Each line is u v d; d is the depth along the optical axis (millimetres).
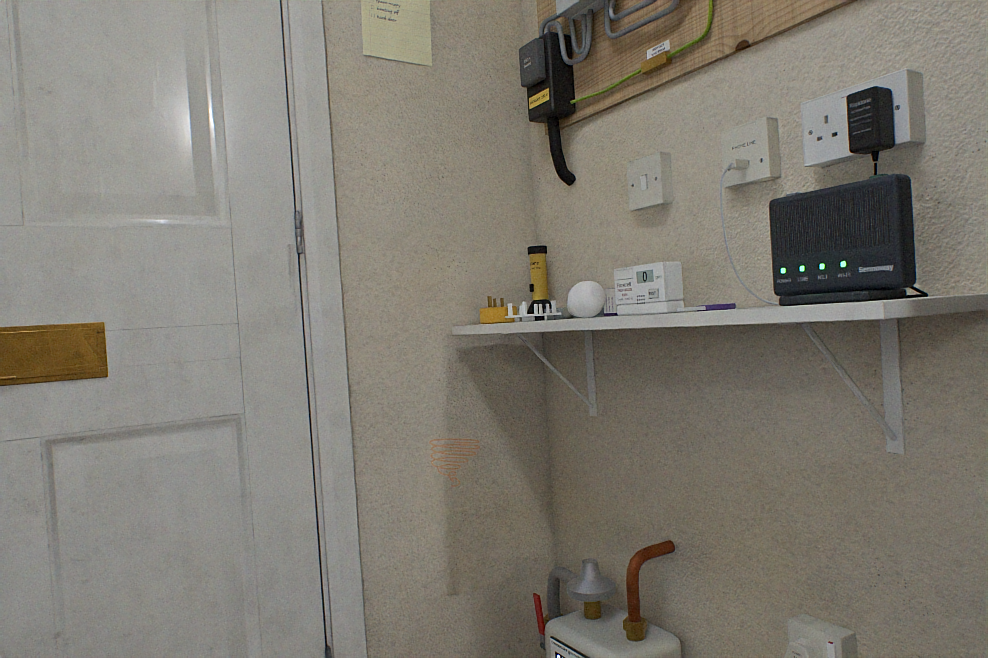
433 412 1497
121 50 1220
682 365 1272
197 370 1269
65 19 1179
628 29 1278
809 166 1000
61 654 1162
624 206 1374
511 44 1607
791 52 1047
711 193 1191
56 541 1165
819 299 847
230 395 1297
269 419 1330
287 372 1348
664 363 1310
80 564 1181
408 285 1473
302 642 1354
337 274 1382
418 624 1473
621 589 1456
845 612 1032
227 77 1302
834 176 1002
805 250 882
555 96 1432
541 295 1510
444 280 1514
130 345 1217
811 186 1034
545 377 1637
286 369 1347
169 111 1256
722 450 1207
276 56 1346
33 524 1144
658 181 1257
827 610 1057
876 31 938
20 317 1139
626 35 1320
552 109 1432
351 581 1387
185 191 1267
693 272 1236
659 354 1320
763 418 1132
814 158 988
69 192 1179
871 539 991
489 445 1563
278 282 1342
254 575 1314
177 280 1255
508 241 1595
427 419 1490
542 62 1433
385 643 1437
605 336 1447
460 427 1528
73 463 1178
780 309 806
